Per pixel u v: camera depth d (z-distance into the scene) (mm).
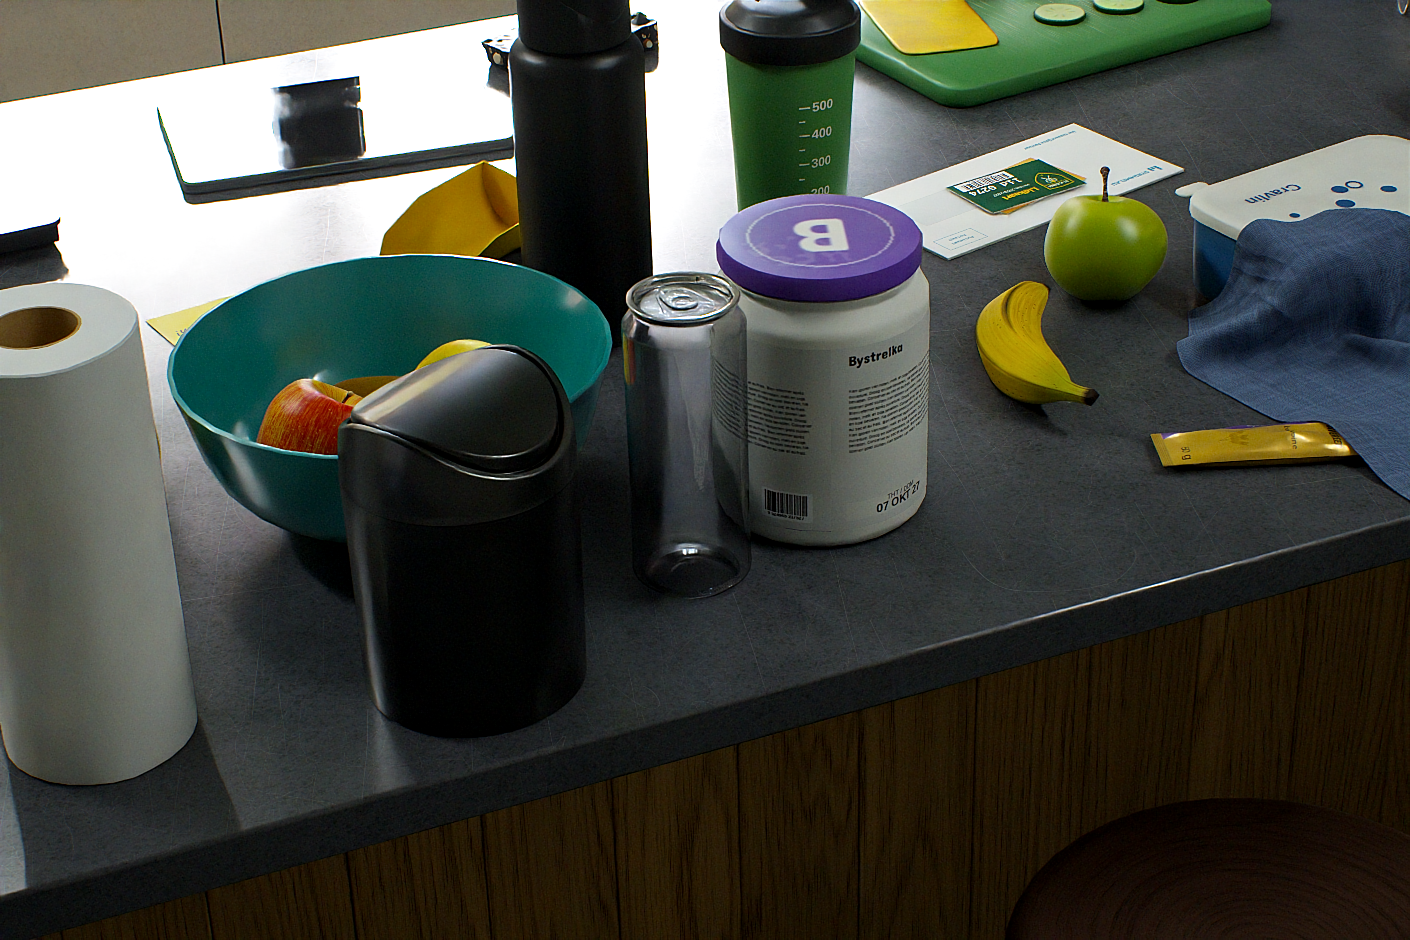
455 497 1265
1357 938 1602
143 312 1765
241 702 1369
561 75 1605
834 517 1470
